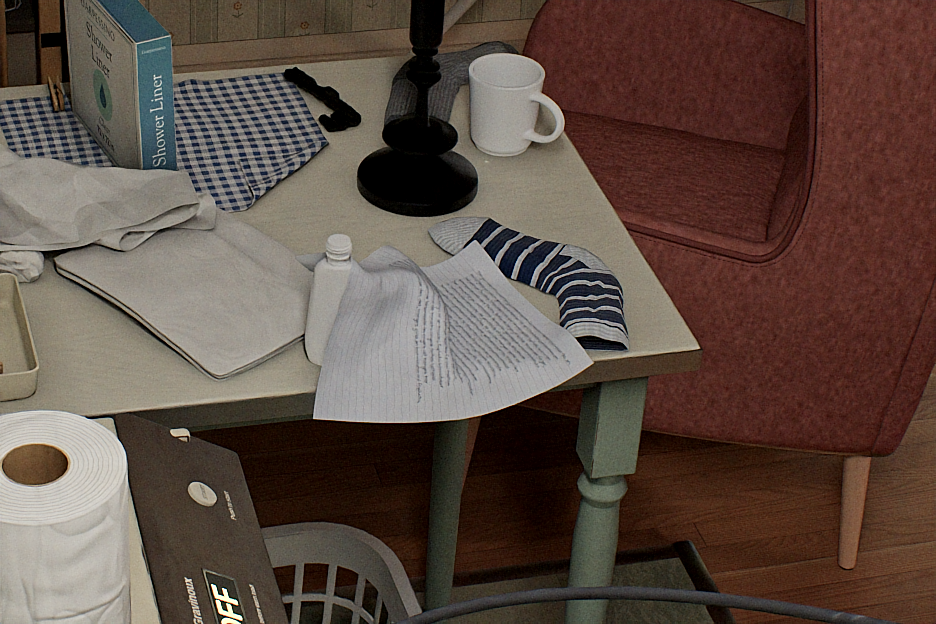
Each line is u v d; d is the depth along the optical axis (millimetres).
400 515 3257
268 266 2186
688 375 2988
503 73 2445
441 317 2091
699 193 3150
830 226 2769
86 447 1380
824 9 2595
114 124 2352
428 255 2247
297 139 2447
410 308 2088
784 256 2808
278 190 2353
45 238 2206
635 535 3223
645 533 3227
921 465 3373
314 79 2554
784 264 2815
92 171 2280
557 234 2286
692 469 3360
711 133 3460
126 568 1392
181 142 2437
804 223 2774
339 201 2336
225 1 4117
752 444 3065
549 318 2152
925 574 3149
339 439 3414
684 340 2123
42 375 2055
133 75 2253
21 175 2247
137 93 2253
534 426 3451
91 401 2022
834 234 2775
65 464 1377
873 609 3083
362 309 2041
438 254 2249
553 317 2154
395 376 2062
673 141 3288
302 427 3439
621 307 2152
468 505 3279
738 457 3388
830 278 2816
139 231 2225
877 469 3364
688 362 2119
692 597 785
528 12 4260
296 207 2324
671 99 3467
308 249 2253
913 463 3377
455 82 2549
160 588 1682
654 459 3381
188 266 2171
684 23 3421
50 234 2214
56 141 2434
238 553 1778
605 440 2197
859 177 2717
